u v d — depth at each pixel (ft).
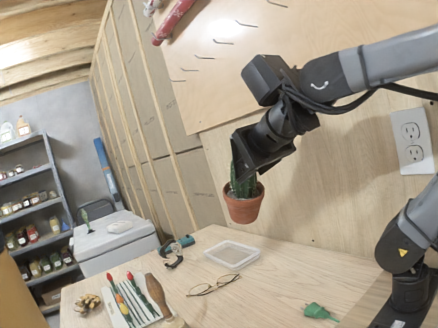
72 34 6.696
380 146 1.474
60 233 7.770
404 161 1.343
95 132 9.829
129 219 6.040
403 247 0.976
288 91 1.152
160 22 3.162
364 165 1.615
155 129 4.775
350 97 1.544
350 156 1.689
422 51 0.719
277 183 2.409
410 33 0.735
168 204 5.493
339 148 1.746
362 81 0.927
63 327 1.779
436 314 0.906
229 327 1.484
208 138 3.164
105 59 6.612
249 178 1.807
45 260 7.461
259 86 1.275
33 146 8.546
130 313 1.829
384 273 1.424
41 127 8.714
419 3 0.921
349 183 1.759
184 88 3.177
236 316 1.579
